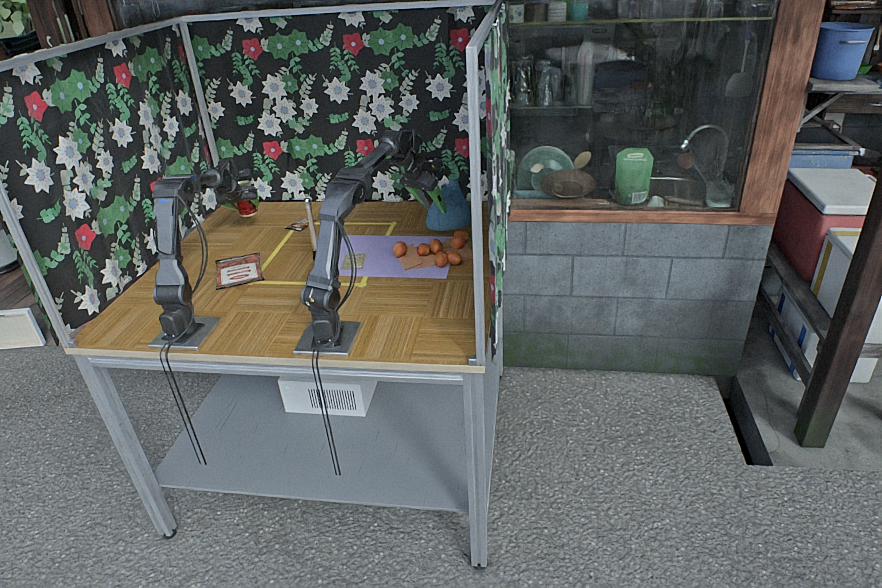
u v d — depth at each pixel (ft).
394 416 7.288
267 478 6.528
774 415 7.975
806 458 7.291
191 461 6.801
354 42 6.976
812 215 8.055
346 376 5.091
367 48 6.976
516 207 7.886
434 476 6.435
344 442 6.950
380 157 5.319
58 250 5.318
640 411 8.212
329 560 6.468
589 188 7.833
